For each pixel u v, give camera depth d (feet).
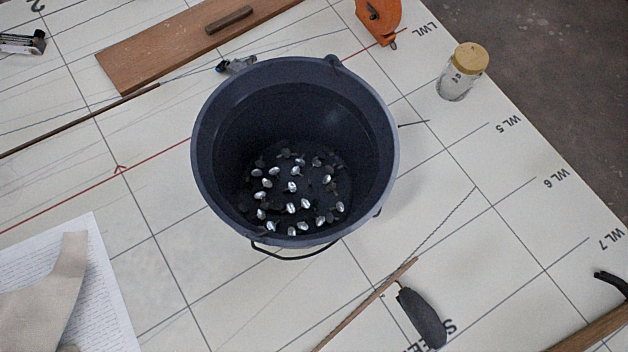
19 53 3.009
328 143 2.770
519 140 2.934
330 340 2.392
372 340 2.403
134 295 2.435
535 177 2.834
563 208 2.760
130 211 2.618
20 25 3.098
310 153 2.814
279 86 2.314
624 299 2.558
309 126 2.685
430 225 2.674
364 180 2.429
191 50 3.020
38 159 2.718
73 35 3.089
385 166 2.069
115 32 3.117
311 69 2.237
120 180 2.691
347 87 2.233
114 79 2.900
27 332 2.148
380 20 2.995
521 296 2.535
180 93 2.950
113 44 3.076
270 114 2.519
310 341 2.386
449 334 2.435
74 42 3.066
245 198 2.675
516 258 2.620
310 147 2.830
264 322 2.412
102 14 3.172
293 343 2.378
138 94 2.911
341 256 2.574
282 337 2.387
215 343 2.359
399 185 2.767
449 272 2.568
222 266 2.518
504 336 2.445
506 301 2.520
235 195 2.586
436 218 2.693
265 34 3.175
